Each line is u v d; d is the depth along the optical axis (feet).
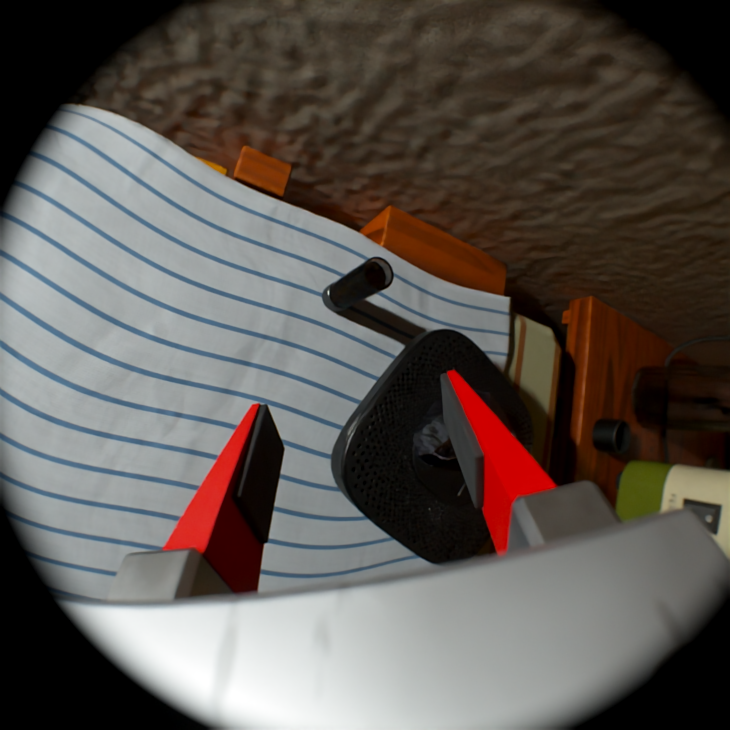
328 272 0.742
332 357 0.738
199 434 0.607
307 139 0.774
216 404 0.625
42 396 0.492
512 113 0.613
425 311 0.860
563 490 0.182
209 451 0.614
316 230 0.733
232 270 0.651
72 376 0.516
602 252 1.009
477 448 0.246
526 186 0.804
